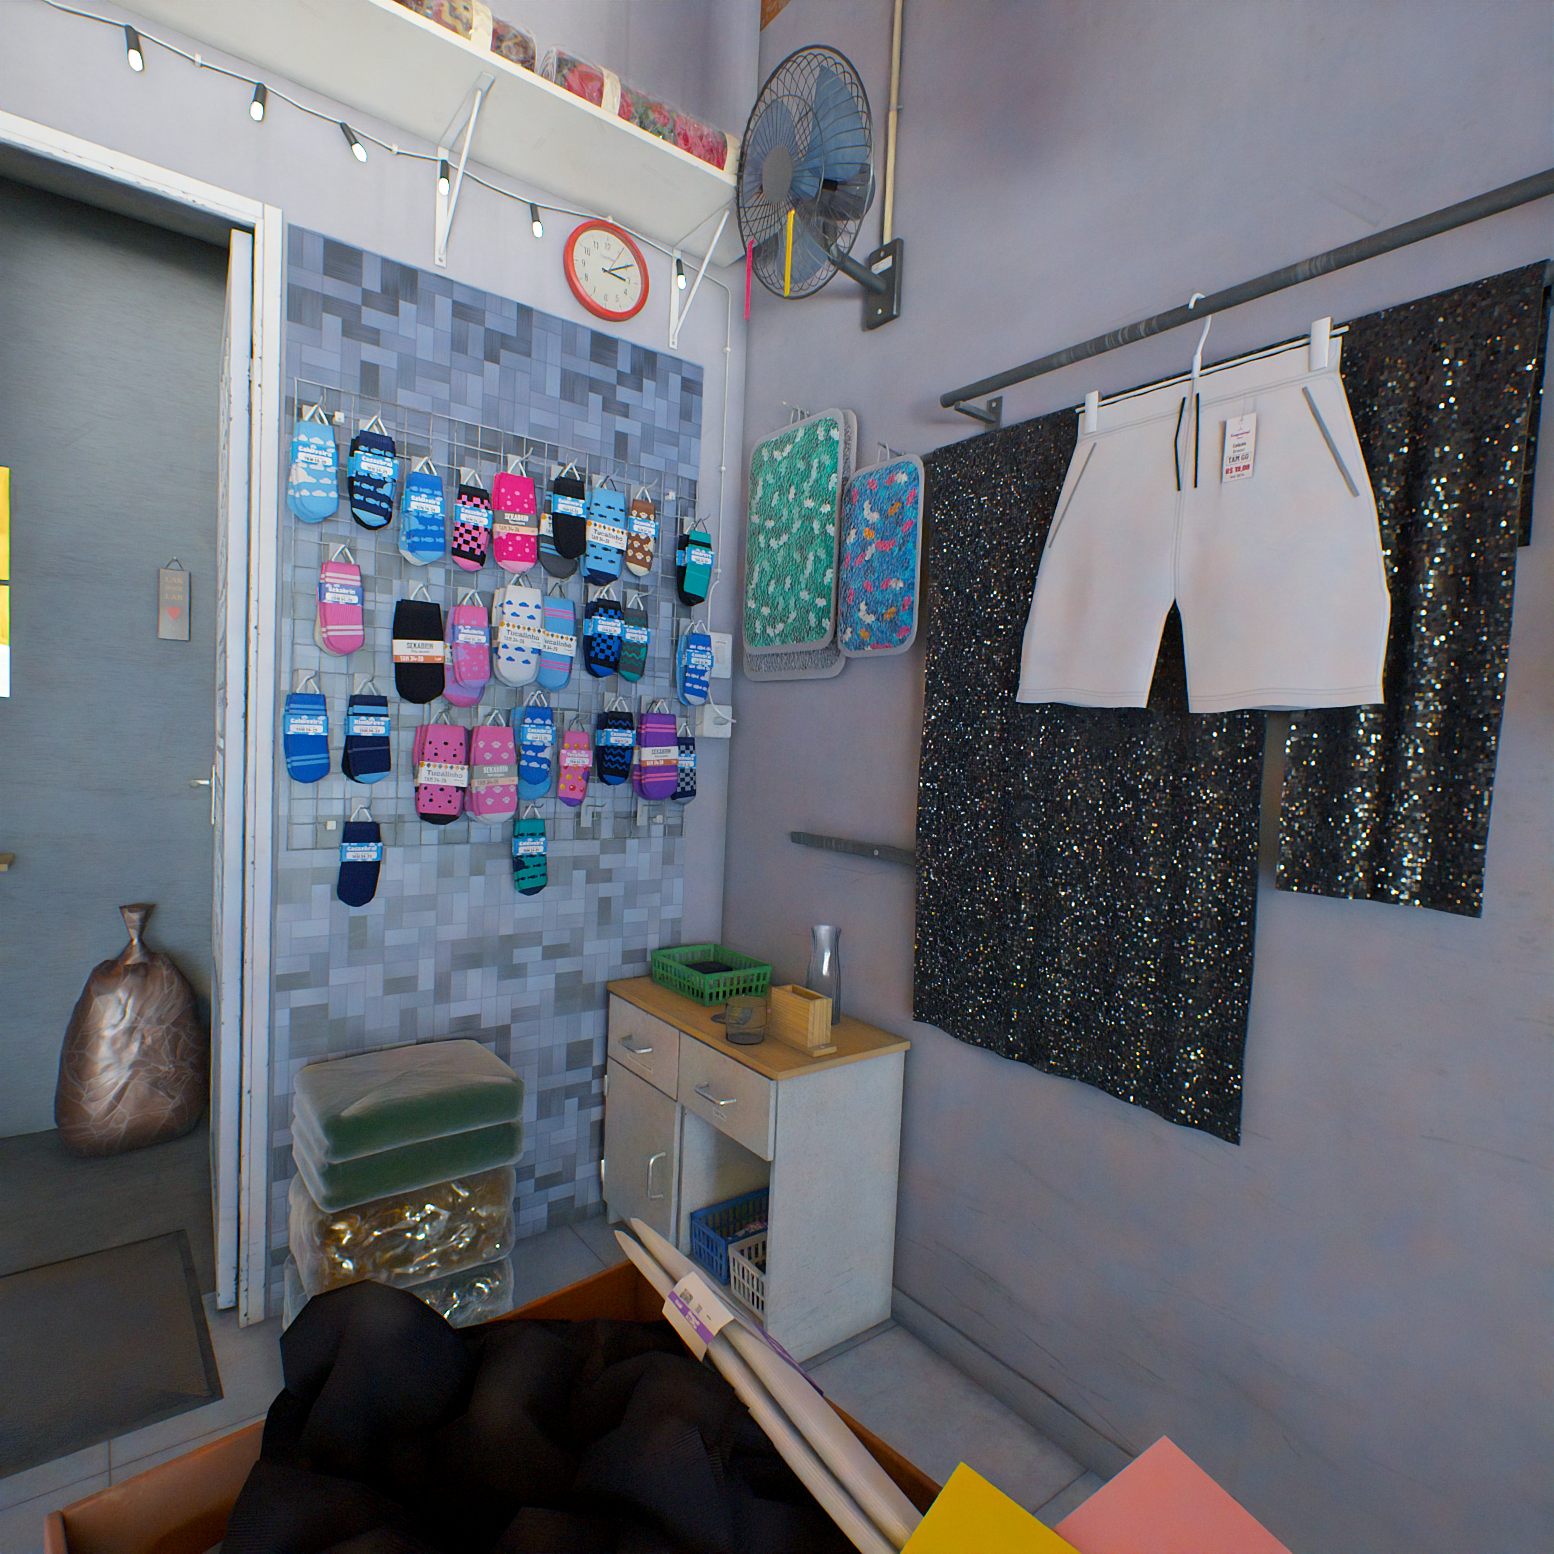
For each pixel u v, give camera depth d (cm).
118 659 257.4
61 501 247.3
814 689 210.2
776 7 223.2
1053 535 146.1
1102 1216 149.7
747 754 231.6
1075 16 154.9
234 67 161.9
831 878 205.1
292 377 170.4
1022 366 150.5
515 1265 200.6
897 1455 47.2
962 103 175.1
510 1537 34.7
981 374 171.0
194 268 261.9
